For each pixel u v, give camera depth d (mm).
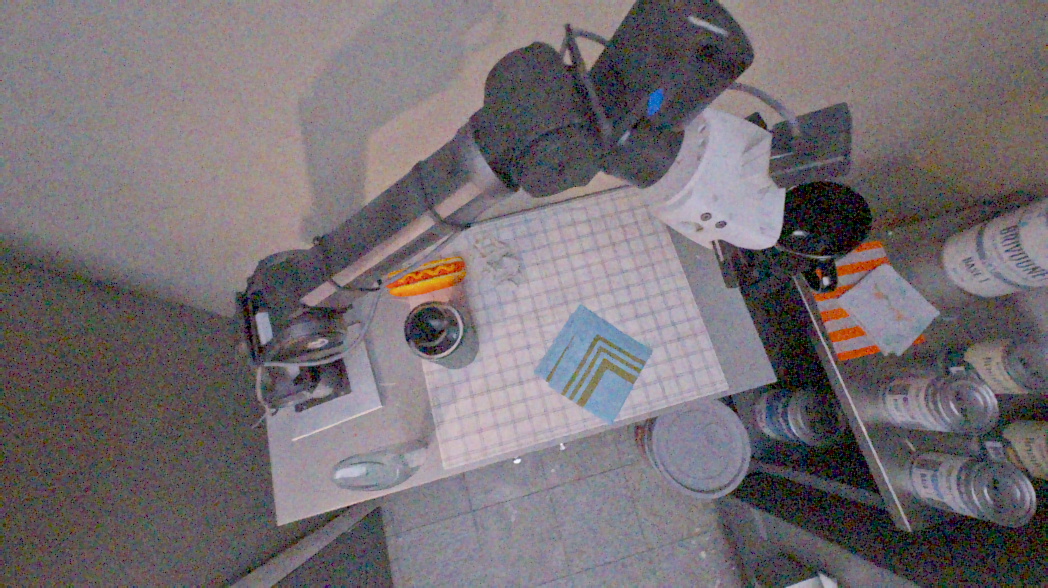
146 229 547
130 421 632
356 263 290
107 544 556
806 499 1156
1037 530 759
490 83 231
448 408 694
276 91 398
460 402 696
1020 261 762
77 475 541
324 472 668
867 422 809
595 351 716
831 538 923
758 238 306
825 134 248
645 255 768
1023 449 720
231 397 863
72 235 519
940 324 861
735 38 221
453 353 545
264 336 380
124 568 569
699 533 1457
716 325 735
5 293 515
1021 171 886
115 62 333
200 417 768
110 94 357
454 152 243
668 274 758
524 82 218
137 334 683
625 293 748
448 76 437
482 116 235
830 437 1123
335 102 430
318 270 308
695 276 759
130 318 677
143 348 687
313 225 648
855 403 818
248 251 671
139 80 352
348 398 688
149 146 420
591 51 457
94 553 538
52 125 370
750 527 1262
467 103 482
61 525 510
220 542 740
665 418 1217
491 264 756
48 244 524
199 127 414
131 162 434
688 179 283
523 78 219
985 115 921
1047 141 835
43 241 516
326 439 681
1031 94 840
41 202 454
